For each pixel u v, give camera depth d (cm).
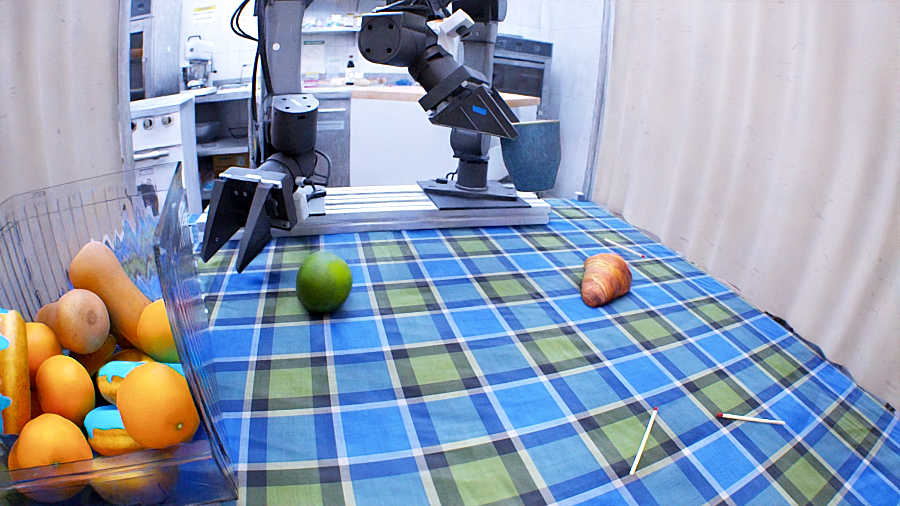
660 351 46.4
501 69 336.3
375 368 41.8
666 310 55.6
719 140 63.0
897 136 30.3
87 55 48.9
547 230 82.1
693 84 66.7
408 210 75.6
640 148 85.0
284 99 49.9
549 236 79.2
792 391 37.4
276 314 48.9
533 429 35.2
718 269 66.3
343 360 42.4
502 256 69.3
